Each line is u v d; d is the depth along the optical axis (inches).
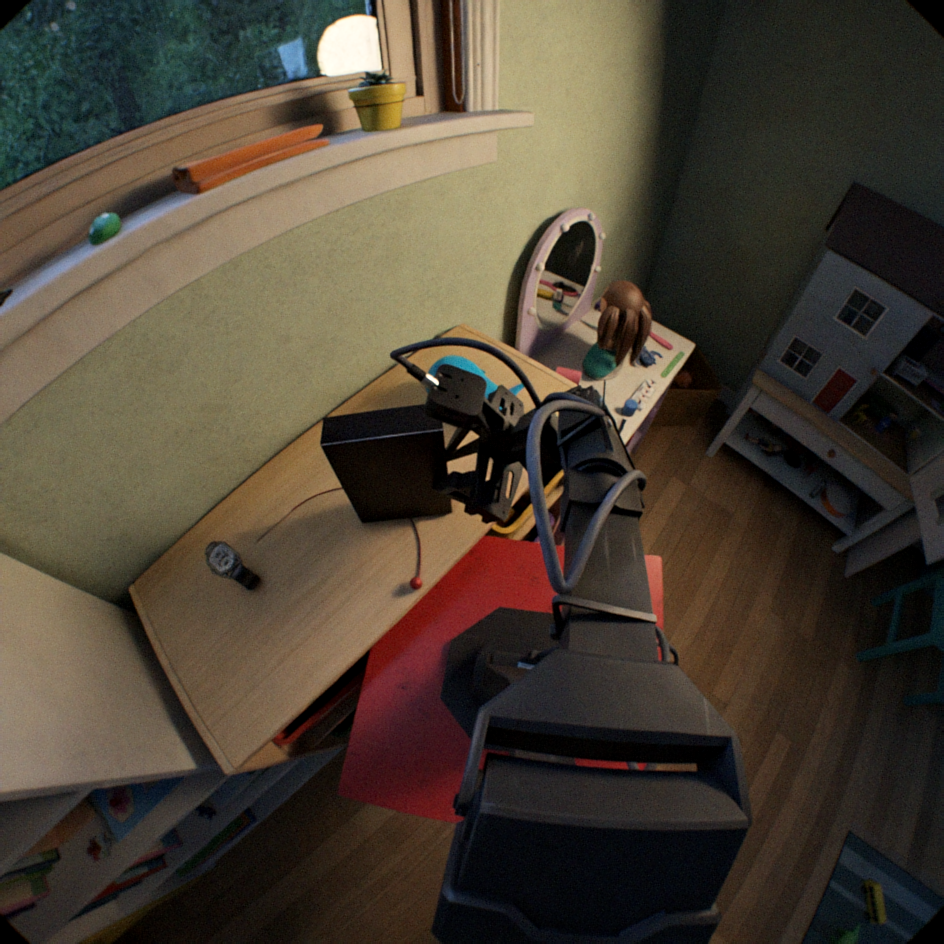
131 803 14.91
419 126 14.49
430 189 20.55
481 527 20.63
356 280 21.25
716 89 34.71
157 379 14.99
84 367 11.68
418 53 14.57
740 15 25.78
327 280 19.70
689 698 4.66
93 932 13.57
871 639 42.20
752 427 61.10
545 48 17.68
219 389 18.29
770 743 36.71
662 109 32.29
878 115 23.64
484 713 4.62
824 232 37.87
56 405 11.31
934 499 31.33
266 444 23.23
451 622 21.18
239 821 28.41
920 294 25.76
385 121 13.65
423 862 32.06
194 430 18.28
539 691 4.87
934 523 30.35
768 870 27.29
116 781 9.05
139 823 14.44
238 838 30.21
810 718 37.52
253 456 22.86
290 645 17.04
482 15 13.29
